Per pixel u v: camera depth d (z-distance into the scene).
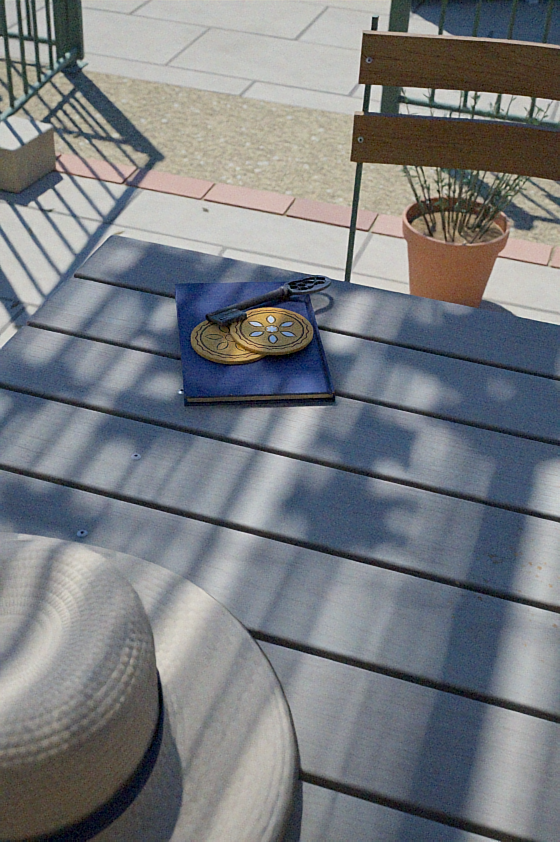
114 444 0.954
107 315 1.111
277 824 0.647
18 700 0.602
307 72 3.714
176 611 0.793
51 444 0.950
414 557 0.863
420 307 1.150
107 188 2.985
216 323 1.073
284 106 3.485
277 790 0.666
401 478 0.937
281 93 3.562
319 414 1.000
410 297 1.165
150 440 0.960
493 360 1.080
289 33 4.003
